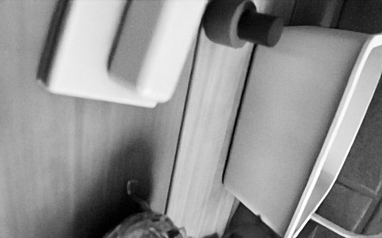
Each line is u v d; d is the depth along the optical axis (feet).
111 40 0.406
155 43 0.360
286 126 0.784
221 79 0.758
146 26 0.367
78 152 0.503
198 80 0.682
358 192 1.336
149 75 0.368
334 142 1.157
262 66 0.798
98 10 0.373
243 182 0.952
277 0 0.809
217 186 1.037
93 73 0.407
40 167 0.458
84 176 0.536
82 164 0.521
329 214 1.451
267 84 0.799
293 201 0.821
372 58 0.981
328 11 1.168
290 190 0.821
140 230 0.551
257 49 0.799
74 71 0.384
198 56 0.648
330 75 0.665
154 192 0.739
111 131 0.540
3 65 0.355
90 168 0.539
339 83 0.654
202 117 0.765
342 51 0.643
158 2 0.357
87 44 0.382
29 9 0.350
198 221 1.036
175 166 0.776
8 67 0.360
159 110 0.619
